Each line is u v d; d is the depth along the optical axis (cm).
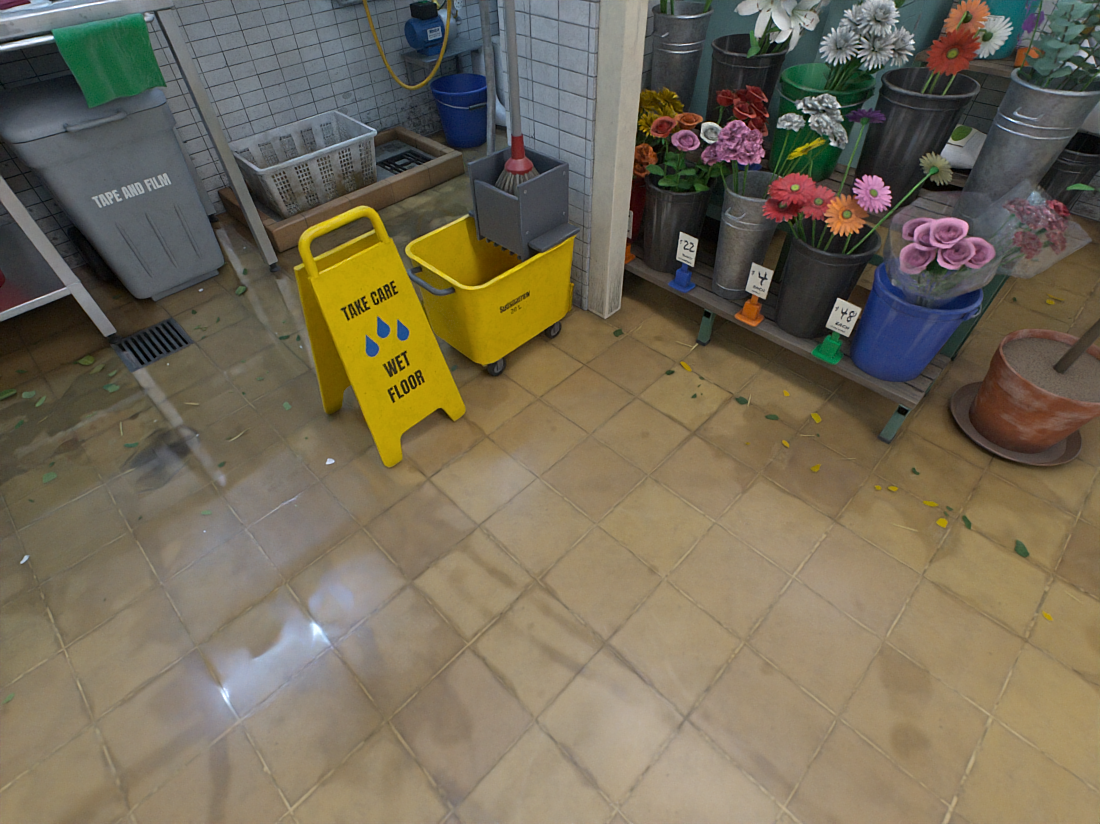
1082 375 134.0
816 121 131.3
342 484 143.8
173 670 113.6
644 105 162.9
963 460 143.7
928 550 127.1
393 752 102.7
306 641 116.9
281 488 143.4
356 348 128.0
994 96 221.9
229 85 221.5
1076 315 181.5
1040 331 143.0
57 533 136.1
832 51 126.7
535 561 127.8
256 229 197.8
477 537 132.4
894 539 129.1
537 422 156.4
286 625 119.3
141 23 144.0
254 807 97.6
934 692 107.1
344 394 165.9
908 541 128.7
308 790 99.1
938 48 113.4
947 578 122.5
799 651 112.9
